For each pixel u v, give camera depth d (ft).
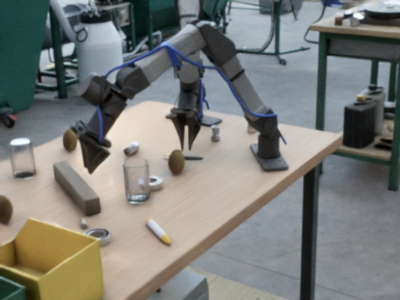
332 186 12.288
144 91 18.670
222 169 6.079
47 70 20.159
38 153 6.636
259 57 21.937
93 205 5.279
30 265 4.544
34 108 17.551
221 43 5.558
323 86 12.158
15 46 15.959
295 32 25.515
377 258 9.862
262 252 10.150
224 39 5.556
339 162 13.344
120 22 20.601
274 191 5.725
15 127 16.148
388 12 11.342
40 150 6.713
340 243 10.317
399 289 9.087
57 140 6.970
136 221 5.177
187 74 6.137
